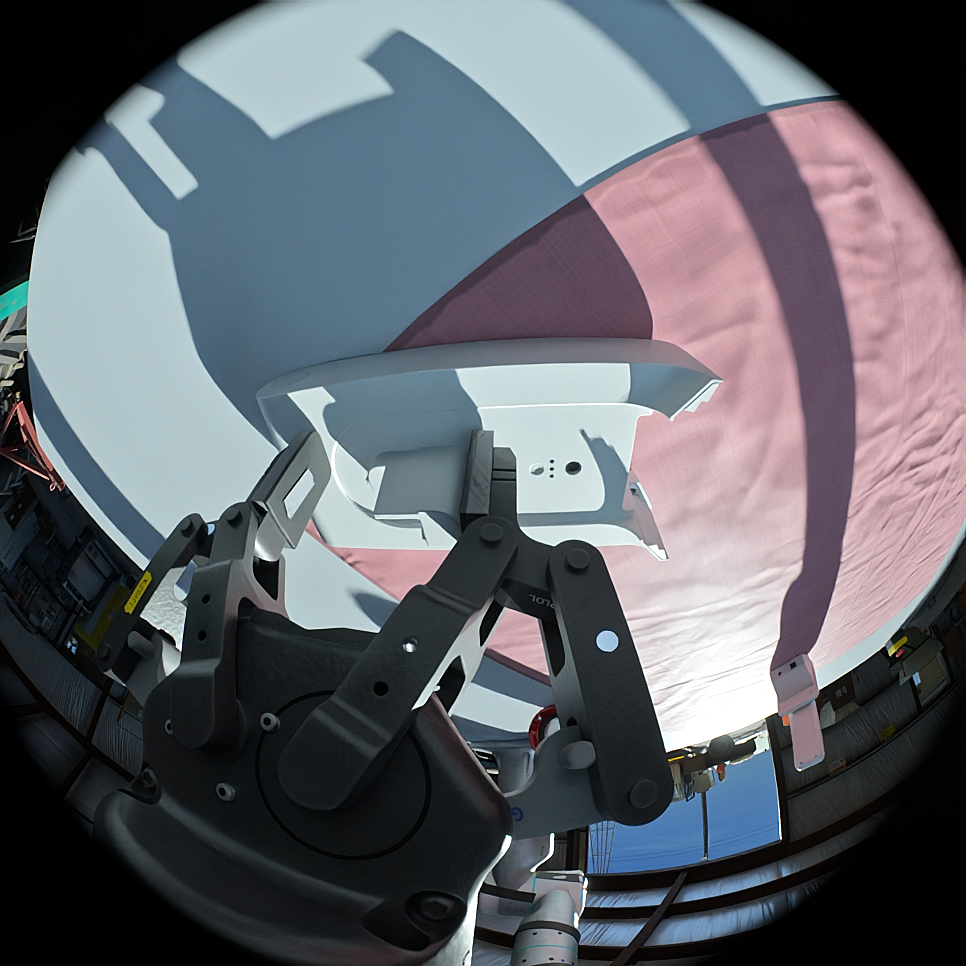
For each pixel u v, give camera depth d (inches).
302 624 11.45
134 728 135.43
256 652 2.09
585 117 2.51
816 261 2.86
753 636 10.33
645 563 7.52
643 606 8.69
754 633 10.16
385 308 4.56
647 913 60.30
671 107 2.06
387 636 2.06
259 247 3.82
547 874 13.34
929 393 3.06
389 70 2.05
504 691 13.75
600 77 1.98
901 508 5.56
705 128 2.14
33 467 36.74
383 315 4.63
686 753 343.63
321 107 2.37
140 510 8.60
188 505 7.88
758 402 4.74
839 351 3.67
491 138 2.89
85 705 100.65
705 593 8.27
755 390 4.62
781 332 3.87
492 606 3.24
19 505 75.95
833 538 6.66
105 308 3.94
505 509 3.41
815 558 7.24
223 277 4.07
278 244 3.83
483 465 3.66
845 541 6.71
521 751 21.65
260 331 4.76
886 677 85.39
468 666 2.67
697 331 4.22
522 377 3.85
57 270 2.61
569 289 4.18
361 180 3.29
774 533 6.67
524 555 3.00
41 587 107.66
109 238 2.83
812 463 5.28
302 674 2.01
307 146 2.81
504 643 10.39
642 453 5.70
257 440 6.21
